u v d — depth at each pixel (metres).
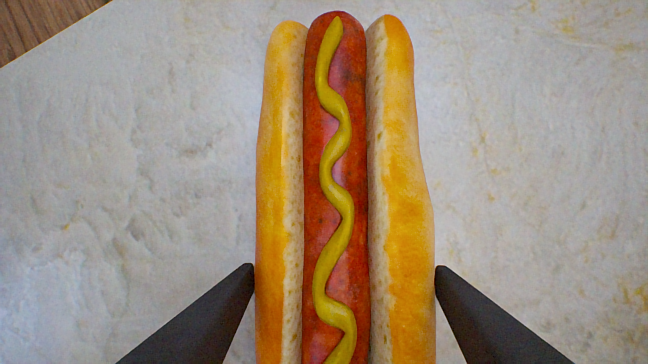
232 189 0.141
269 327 0.095
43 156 0.147
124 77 0.148
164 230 0.142
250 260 0.139
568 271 0.131
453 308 0.091
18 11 0.155
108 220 0.144
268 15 0.145
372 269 0.097
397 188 0.092
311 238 0.097
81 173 0.146
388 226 0.091
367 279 0.098
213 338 0.078
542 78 0.137
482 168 0.136
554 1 0.138
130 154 0.145
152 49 0.148
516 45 0.138
